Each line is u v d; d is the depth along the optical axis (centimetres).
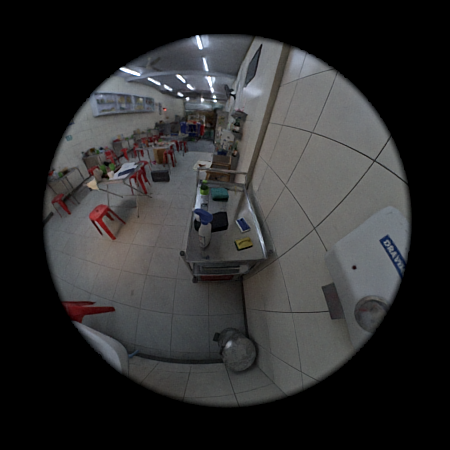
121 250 115.8
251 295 88.1
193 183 245.4
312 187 37.3
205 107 605.1
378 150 11.7
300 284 38.9
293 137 45.3
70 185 141.1
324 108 23.8
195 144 506.9
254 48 70.2
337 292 16.3
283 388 21.1
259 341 58.3
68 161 118.8
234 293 113.9
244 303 102.1
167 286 105.0
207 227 47.4
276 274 58.0
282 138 54.8
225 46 94.1
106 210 105.0
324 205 31.9
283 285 50.1
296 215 47.0
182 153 384.0
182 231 157.2
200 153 405.0
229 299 108.6
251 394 22.5
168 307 90.7
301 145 40.7
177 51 102.0
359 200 19.2
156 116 480.7
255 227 73.7
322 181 32.2
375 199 14.7
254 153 90.9
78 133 119.0
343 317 12.6
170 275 114.0
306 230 40.3
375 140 11.7
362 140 15.2
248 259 55.0
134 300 84.5
